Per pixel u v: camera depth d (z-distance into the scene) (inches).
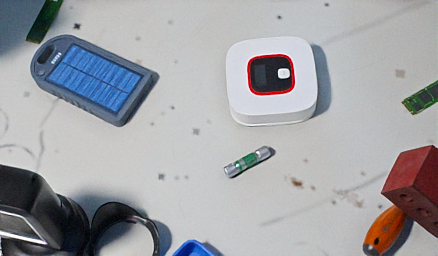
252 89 27.73
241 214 26.43
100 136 28.70
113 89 29.09
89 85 29.30
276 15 30.82
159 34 30.95
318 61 29.43
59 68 29.88
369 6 30.55
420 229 25.48
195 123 28.56
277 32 30.37
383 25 29.99
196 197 26.95
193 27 30.95
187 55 30.25
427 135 27.27
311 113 27.97
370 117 27.90
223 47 30.27
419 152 24.17
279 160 27.37
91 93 29.10
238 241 25.92
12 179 21.91
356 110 28.11
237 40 30.37
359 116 27.97
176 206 26.85
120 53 30.65
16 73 30.67
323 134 27.73
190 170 27.54
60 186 27.76
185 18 31.24
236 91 27.82
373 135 27.50
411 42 29.43
